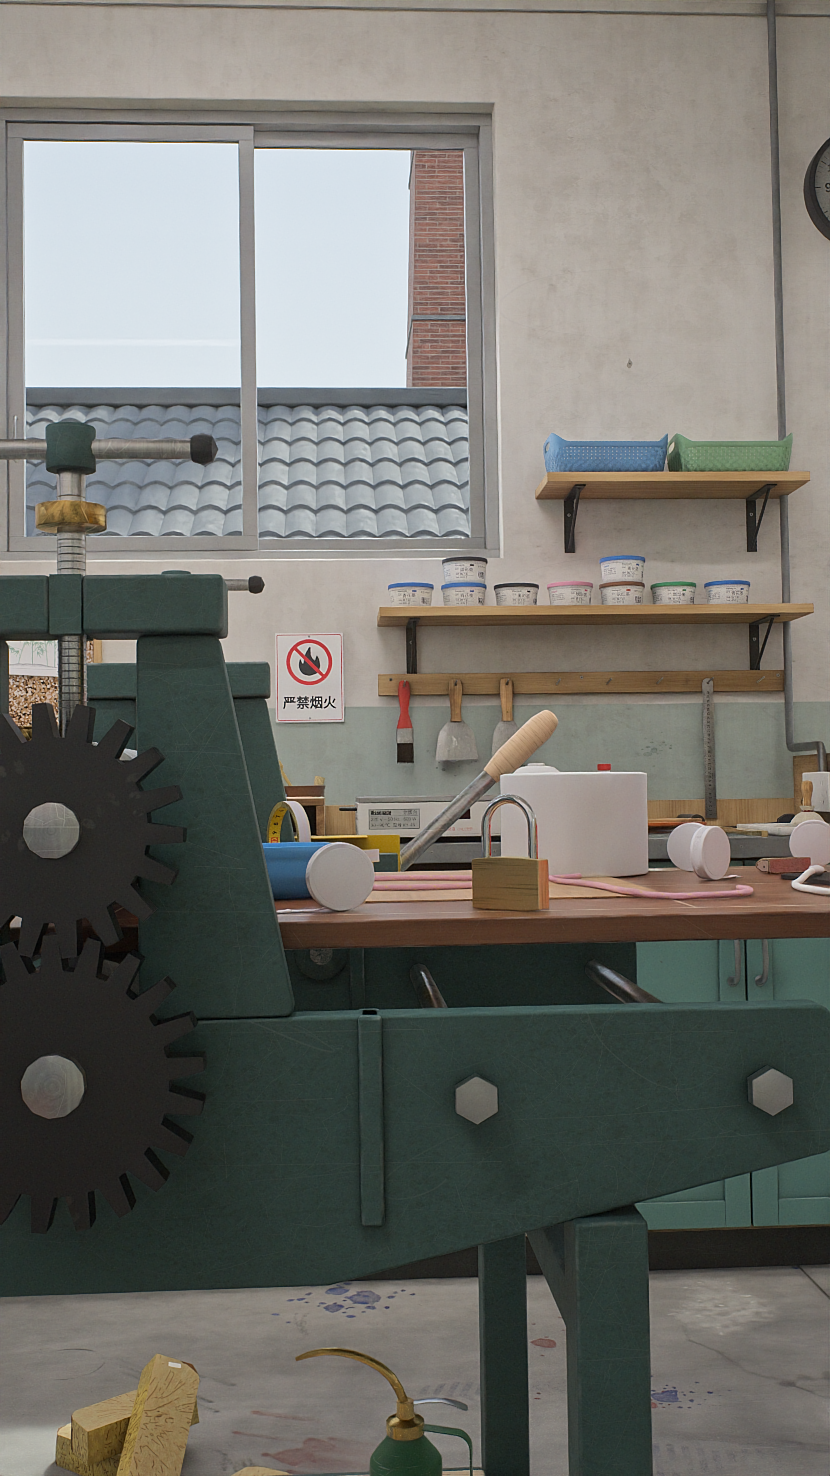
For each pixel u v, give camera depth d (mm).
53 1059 893
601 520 3406
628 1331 956
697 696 3402
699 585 3413
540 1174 968
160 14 3393
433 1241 962
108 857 909
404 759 3312
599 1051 974
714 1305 2619
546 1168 969
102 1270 949
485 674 3353
